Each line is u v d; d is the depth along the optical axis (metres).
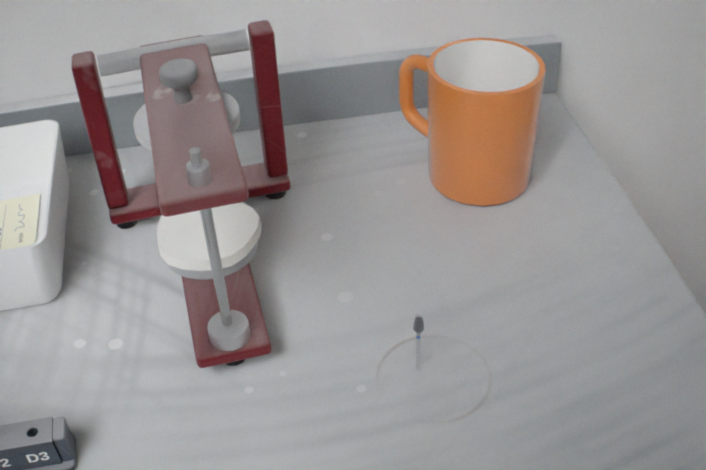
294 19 0.658
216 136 0.452
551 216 0.597
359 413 0.473
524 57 0.591
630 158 0.808
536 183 0.627
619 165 0.811
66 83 0.656
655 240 0.573
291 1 0.647
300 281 0.557
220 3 0.638
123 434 0.466
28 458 0.438
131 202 0.596
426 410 0.472
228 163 0.432
